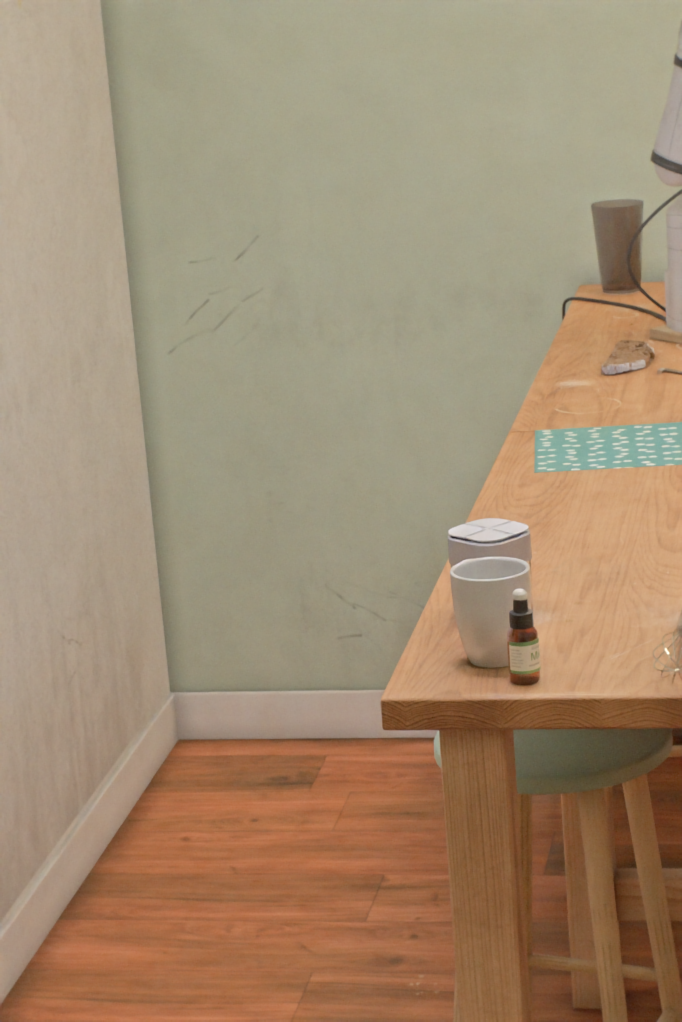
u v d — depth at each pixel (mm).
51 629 4344
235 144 4757
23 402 4225
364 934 4154
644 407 3724
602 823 3128
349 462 4891
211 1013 3920
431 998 3912
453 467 4856
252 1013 3909
